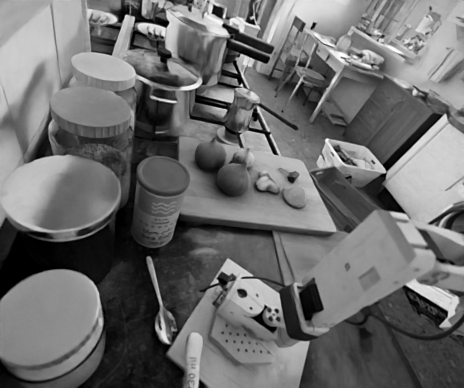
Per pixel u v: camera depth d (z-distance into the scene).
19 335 0.196
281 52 3.637
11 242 0.298
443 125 2.035
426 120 2.415
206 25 0.781
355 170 2.361
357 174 2.417
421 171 2.159
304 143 2.890
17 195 0.244
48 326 0.206
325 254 0.533
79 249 0.272
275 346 0.365
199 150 0.540
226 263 0.432
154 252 0.420
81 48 0.593
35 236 0.236
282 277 0.464
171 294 0.383
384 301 1.696
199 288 0.403
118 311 0.345
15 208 0.235
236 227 0.513
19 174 0.260
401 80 2.793
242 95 0.776
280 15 3.531
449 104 2.449
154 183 0.337
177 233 0.459
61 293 0.224
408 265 0.181
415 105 2.510
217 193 0.528
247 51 0.880
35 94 0.368
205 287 0.378
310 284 0.288
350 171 2.365
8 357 0.186
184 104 0.651
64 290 0.227
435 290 0.379
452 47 2.569
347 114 3.798
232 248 0.475
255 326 0.318
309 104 3.809
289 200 0.572
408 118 2.571
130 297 0.362
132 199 0.478
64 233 0.238
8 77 0.291
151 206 0.353
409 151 2.475
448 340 1.646
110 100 0.357
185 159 0.570
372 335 0.444
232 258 0.460
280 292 0.320
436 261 0.199
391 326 0.230
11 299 0.210
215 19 0.854
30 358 0.190
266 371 0.340
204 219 0.480
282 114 3.243
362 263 0.221
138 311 0.353
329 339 0.414
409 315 1.683
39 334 0.201
